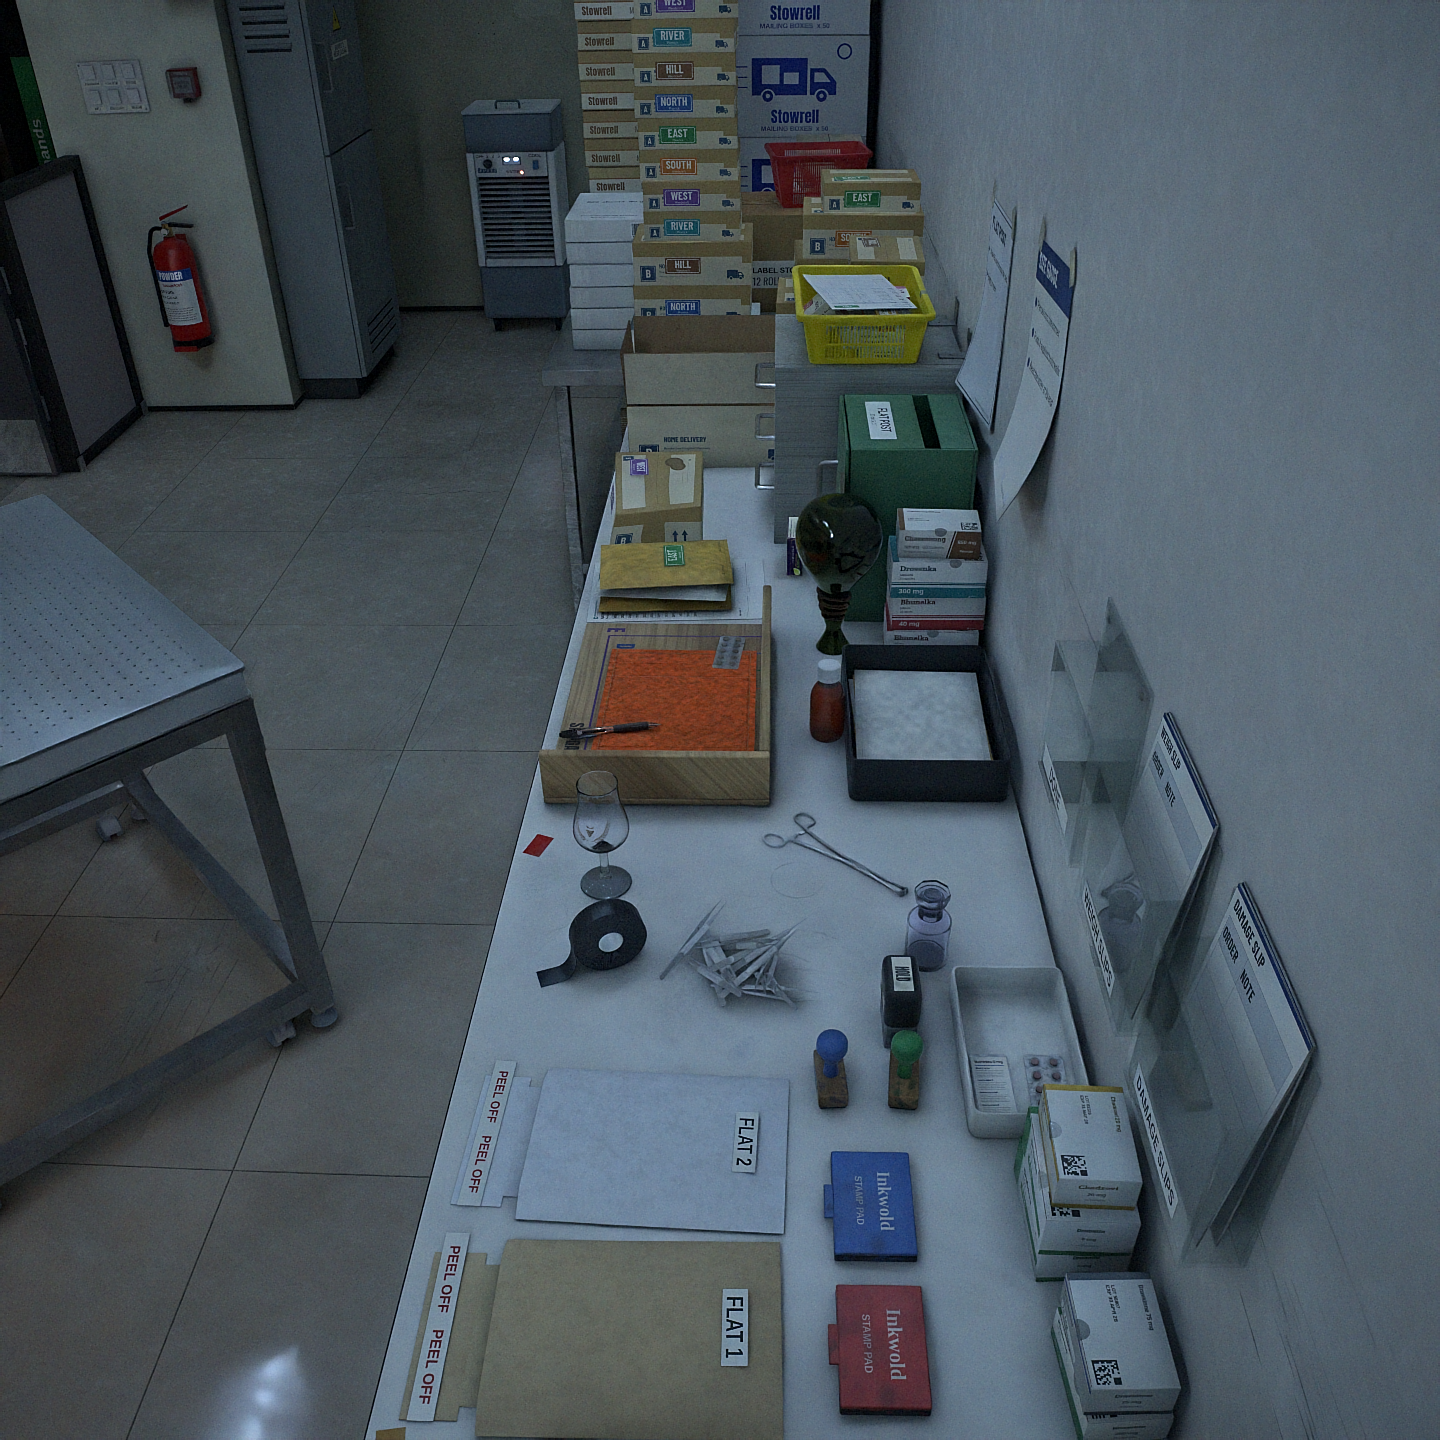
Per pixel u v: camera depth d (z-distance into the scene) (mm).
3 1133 2147
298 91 4404
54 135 4410
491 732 3130
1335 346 737
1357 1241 695
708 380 2480
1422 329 634
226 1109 2191
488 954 1456
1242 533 888
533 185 5375
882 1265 1128
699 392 2497
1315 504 766
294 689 3302
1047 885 1515
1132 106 1158
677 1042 1346
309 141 4500
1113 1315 1001
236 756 1983
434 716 3190
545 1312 1077
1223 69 918
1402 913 654
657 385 2488
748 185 4113
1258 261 855
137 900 2637
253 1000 2403
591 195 3245
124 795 2788
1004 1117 1216
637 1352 1047
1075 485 1387
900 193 2581
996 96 1879
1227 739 916
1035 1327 1076
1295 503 796
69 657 1933
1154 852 1033
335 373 4999
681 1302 1084
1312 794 768
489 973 1431
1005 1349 1060
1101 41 1267
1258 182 854
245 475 4457
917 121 2935
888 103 3693
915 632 1924
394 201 5756
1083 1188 1044
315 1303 1890
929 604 1902
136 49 4244
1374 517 689
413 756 3051
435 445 4652
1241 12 879
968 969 1378
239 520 4152
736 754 1628
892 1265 1128
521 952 1458
